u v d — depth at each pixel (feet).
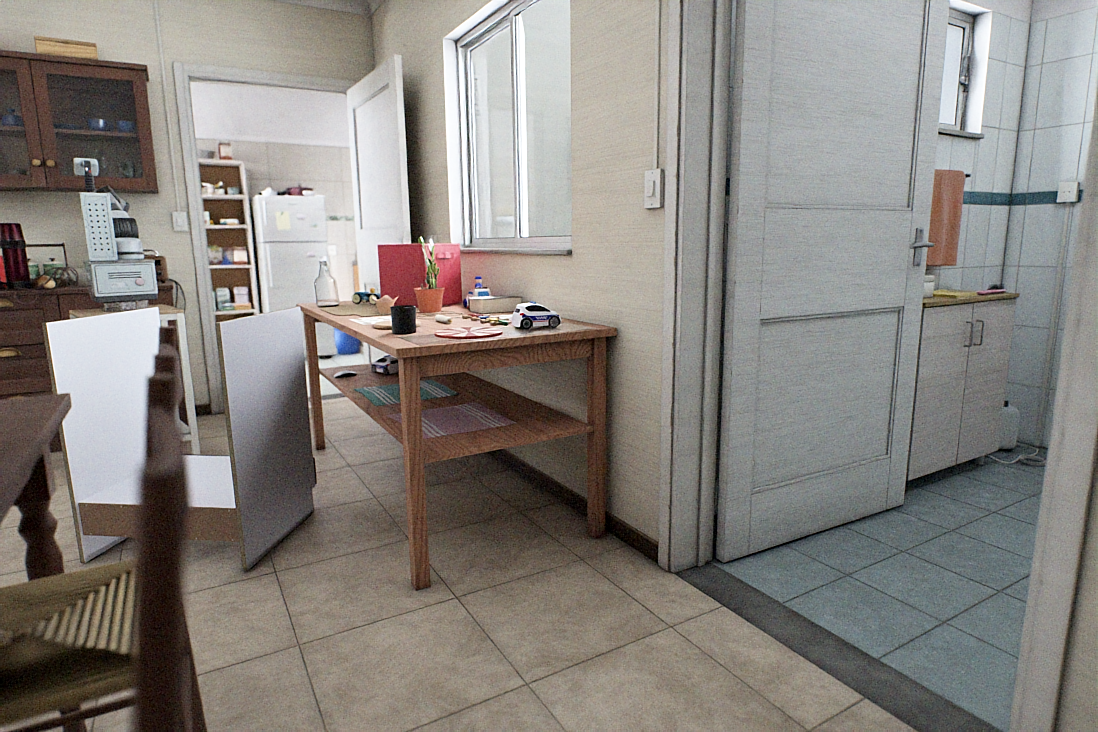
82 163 9.239
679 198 6.032
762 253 6.406
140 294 9.913
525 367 9.151
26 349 10.451
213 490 7.234
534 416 7.672
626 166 6.683
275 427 7.373
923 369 8.291
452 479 9.458
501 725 4.612
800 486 7.248
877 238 7.208
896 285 7.502
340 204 21.104
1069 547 3.552
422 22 11.193
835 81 6.568
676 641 5.555
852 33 6.576
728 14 5.925
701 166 6.040
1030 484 8.944
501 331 6.634
